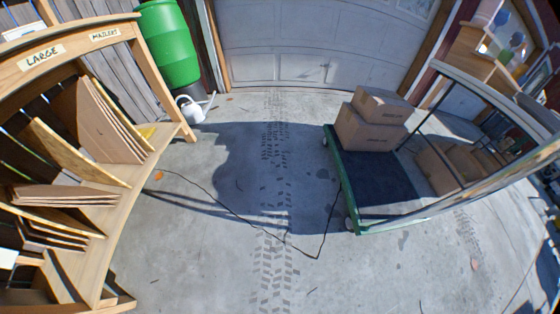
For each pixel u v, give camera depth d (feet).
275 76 5.140
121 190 1.513
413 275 1.291
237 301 1.304
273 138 3.289
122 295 1.039
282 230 1.949
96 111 1.046
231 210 2.147
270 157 2.896
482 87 0.696
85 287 0.584
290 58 4.494
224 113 4.111
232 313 1.198
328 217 2.061
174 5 2.013
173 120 2.594
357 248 1.708
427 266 1.315
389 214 1.514
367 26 3.196
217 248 1.748
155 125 2.623
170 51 2.609
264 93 5.044
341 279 1.453
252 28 3.598
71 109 0.928
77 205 0.780
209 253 1.691
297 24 3.479
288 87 5.471
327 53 4.241
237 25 3.483
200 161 2.830
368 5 2.641
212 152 3.004
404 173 1.943
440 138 3.553
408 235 1.712
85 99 0.896
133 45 1.237
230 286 1.424
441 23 2.032
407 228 1.792
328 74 4.929
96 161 1.910
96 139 1.383
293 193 2.355
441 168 2.042
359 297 1.263
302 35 3.775
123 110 2.561
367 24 3.142
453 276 1.061
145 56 1.427
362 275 1.449
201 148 3.095
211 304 1.245
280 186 2.448
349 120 2.060
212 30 3.226
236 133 3.431
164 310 1.079
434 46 2.690
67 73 0.957
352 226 1.695
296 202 2.246
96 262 0.816
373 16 2.885
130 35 1.051
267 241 1.842
